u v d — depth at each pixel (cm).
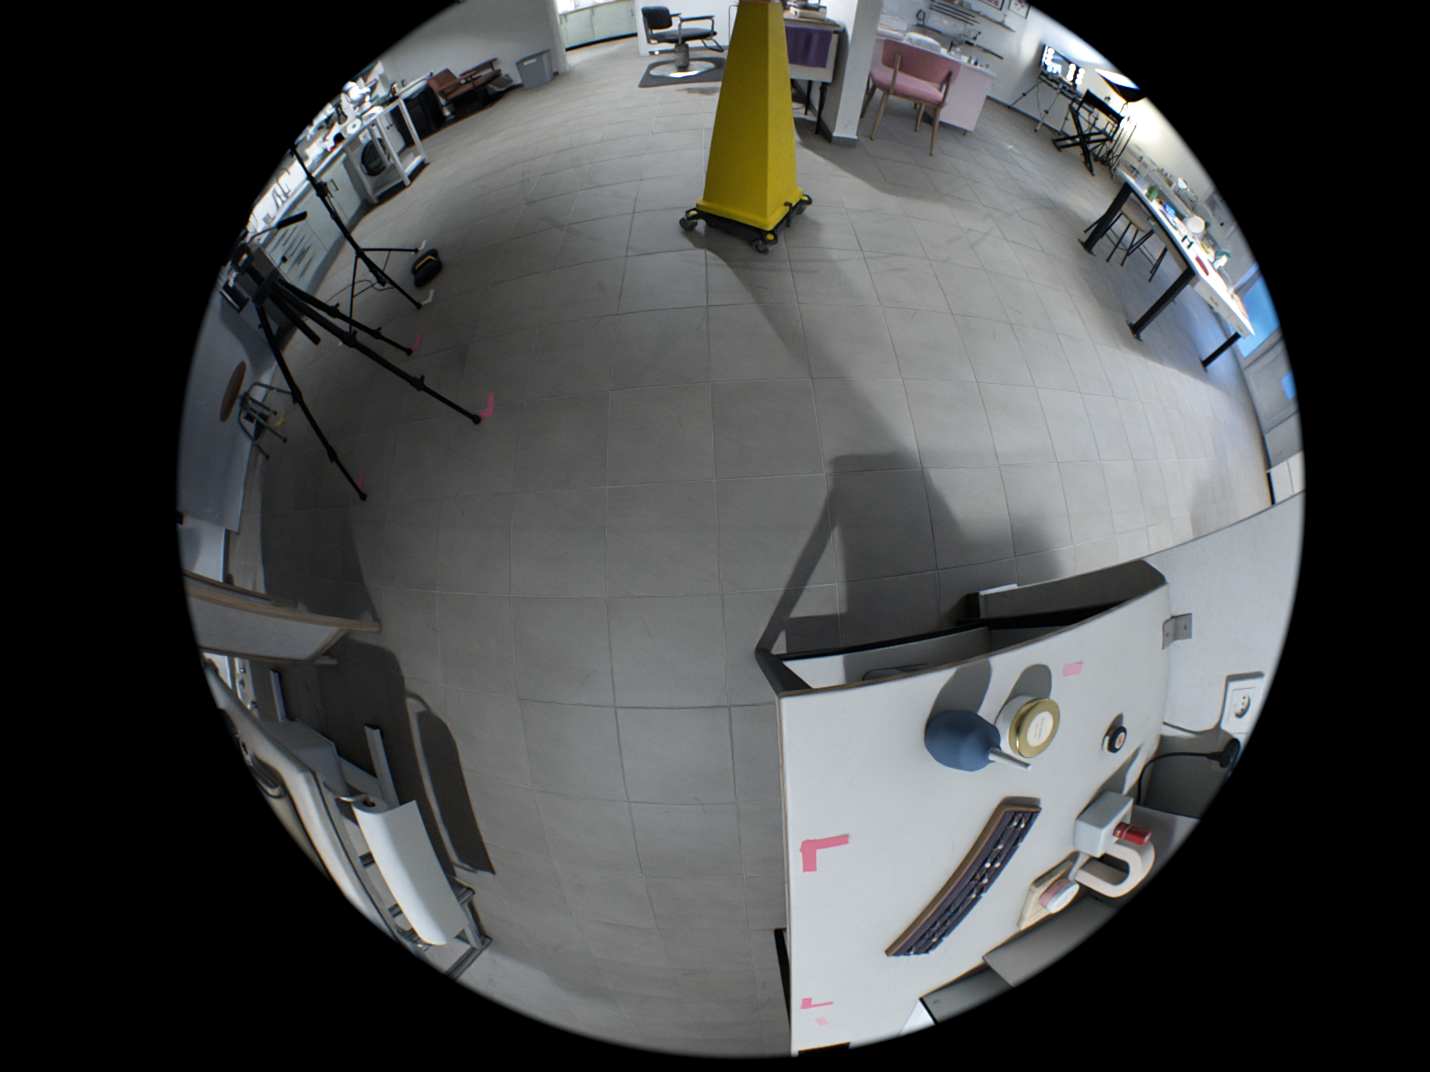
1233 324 89.7
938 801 31.5
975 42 173.9
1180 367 149.0
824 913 27.2
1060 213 178.8
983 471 122.5
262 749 25.4
